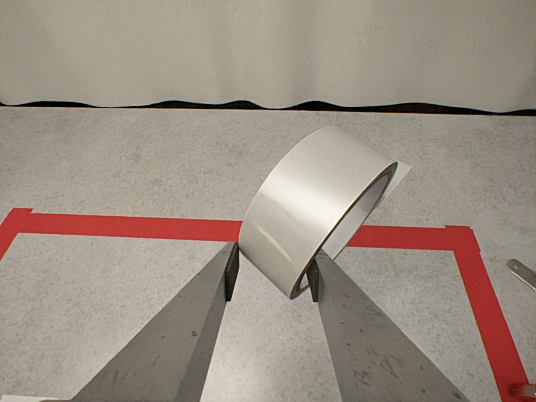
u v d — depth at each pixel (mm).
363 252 401
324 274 108
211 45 492
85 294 379
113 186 482
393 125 546
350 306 87
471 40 463
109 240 424
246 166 498
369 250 402
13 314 367
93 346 343
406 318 350
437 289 369
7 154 535
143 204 459
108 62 521
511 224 418
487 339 334
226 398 310
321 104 1753
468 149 505
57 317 364
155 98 599
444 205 440
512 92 518
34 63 545
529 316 347
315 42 487
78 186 485
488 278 374
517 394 294
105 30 474
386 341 71
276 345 338
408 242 407
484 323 344
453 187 459
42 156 529
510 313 349
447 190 456
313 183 112
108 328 354
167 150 526
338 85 545
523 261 386
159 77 563
